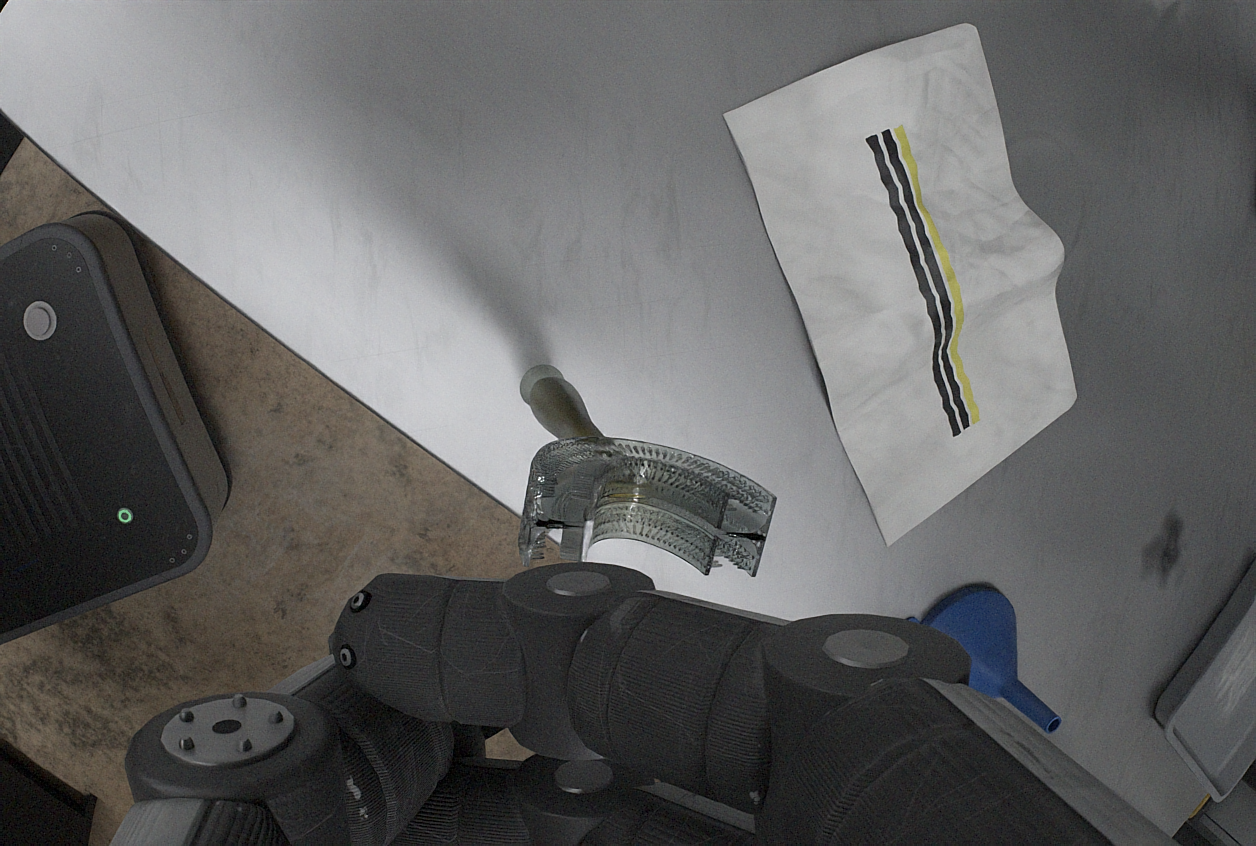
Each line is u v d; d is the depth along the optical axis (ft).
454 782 0.381
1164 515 1.921
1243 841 4.071
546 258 1.249
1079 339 1.639
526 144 1.187
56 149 0.967
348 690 0.352
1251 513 2.092
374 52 1.079
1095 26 1.425
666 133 1.246
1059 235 1.541
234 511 4.085
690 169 1.275
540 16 1.133
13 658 3.870
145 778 0.256
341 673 0.363
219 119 1.039
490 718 0.355
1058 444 1.708
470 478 1.319
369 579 4.433
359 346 1.201
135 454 3.048
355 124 1.103
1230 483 2.000
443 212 1.181
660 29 1.192
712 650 0.305
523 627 0.346
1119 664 2.058
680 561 1.489
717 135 1.271
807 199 1.337
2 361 2.742
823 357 1.403
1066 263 1.568
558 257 1.254
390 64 1.092
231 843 0.230
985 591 1.730
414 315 1.213
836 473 1.538
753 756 0.280
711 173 1.287
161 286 3.643
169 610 4.118
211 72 1.015
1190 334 1.761
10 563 2.972
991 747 0.212
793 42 1.260
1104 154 1.521
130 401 2.983
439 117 1.136
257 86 1.043
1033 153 1.465
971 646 1.662
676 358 1.366
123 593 3.190
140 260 3.319
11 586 2.998
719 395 1.412
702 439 1.427
